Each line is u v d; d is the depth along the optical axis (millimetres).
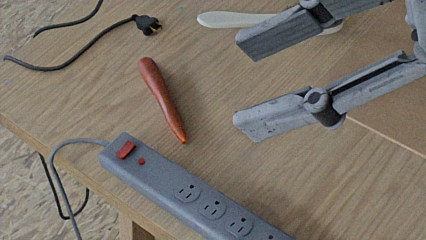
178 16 1350
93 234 2106
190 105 1203
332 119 514
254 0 1346
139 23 1329
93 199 2188
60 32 1371
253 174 1093
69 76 1291
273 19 581
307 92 523
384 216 1008
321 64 1217
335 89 507
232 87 1215
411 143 1076
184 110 1198
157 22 1329
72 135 1199
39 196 2226
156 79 1218
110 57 1306
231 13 1319
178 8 1364
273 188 1070
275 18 580
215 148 1136
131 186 1099
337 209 1029
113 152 1122
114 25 1351
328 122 516
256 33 585
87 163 1156
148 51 1301
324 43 1247
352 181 1056
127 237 1640
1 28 2776
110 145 1132
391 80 491
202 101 1205
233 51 1269
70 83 1279
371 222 1006
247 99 1192
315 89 516
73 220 1276
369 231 997
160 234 1073
